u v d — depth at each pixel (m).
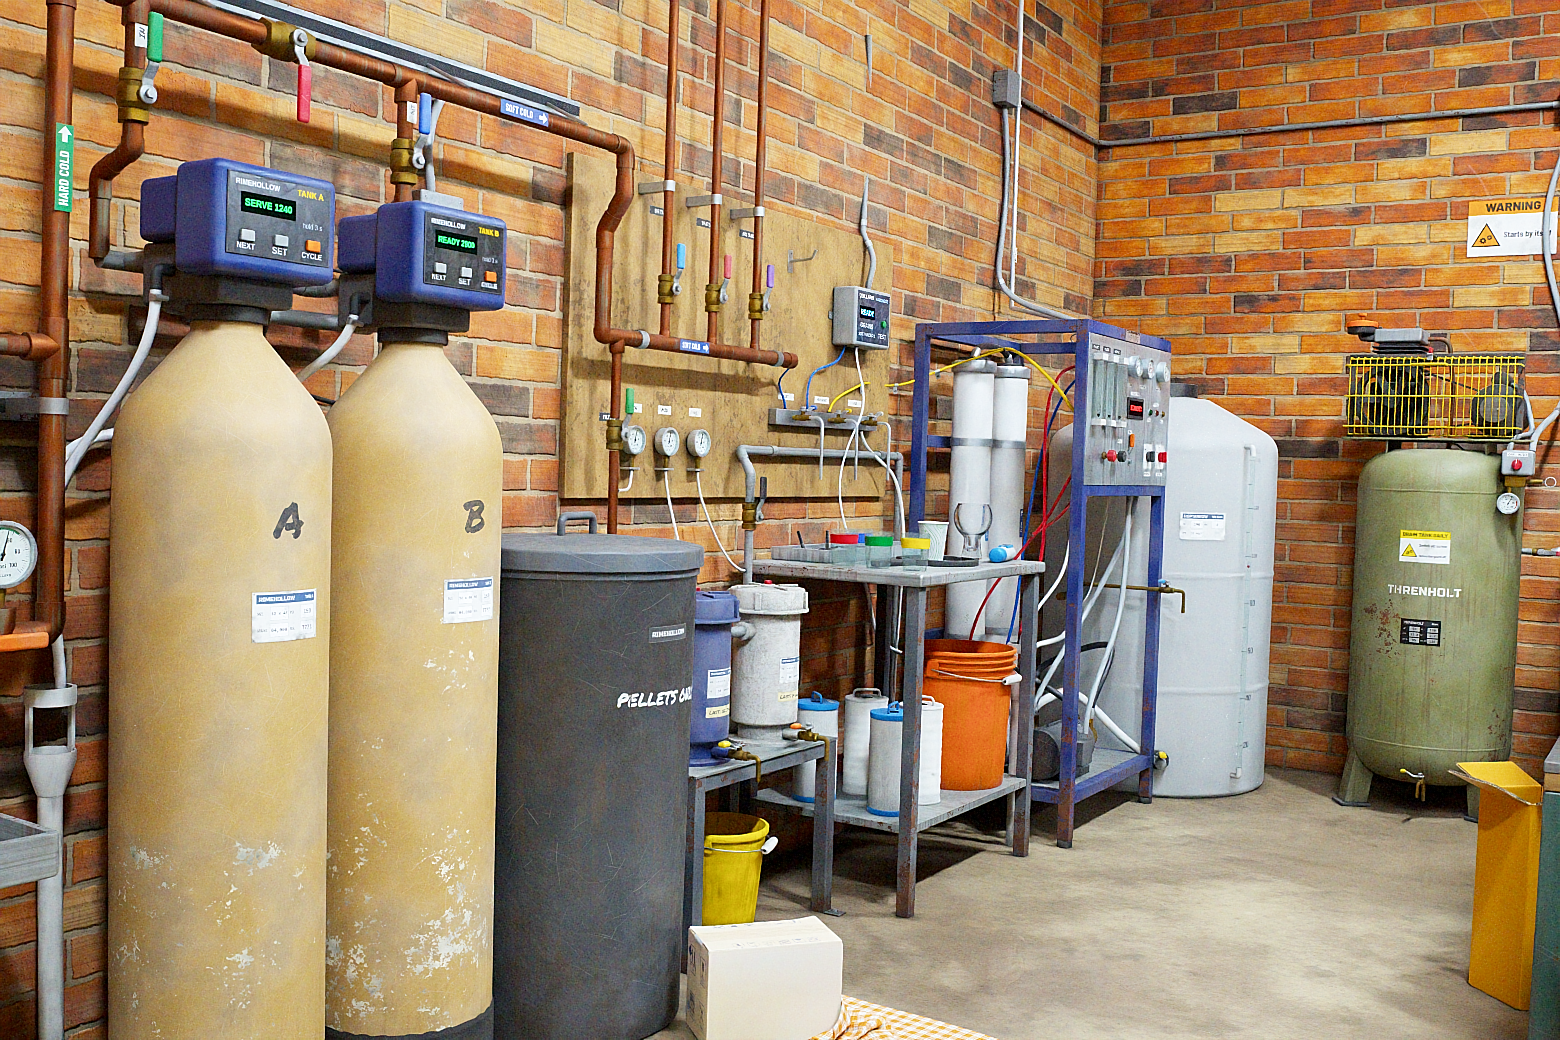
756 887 3.297
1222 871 3.910
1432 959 3.222
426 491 2.271
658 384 3.363
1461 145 4.953
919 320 4.474
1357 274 5.148
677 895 2.733
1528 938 2.906
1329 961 3.195
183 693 1.965
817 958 2.676
